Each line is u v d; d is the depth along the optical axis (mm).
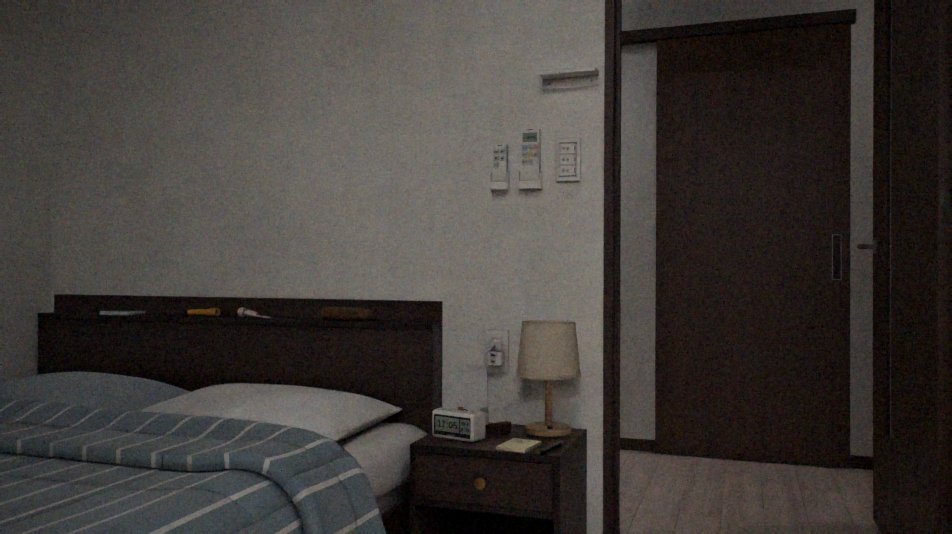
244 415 1912
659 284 3808
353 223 2389
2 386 2229
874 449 2759
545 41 2200
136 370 2540
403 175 2337
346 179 2398
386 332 2255
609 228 2129
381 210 2359
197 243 2573
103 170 2700
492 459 1867
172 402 2022
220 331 2438
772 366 3640
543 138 2199
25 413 1935
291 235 2459
